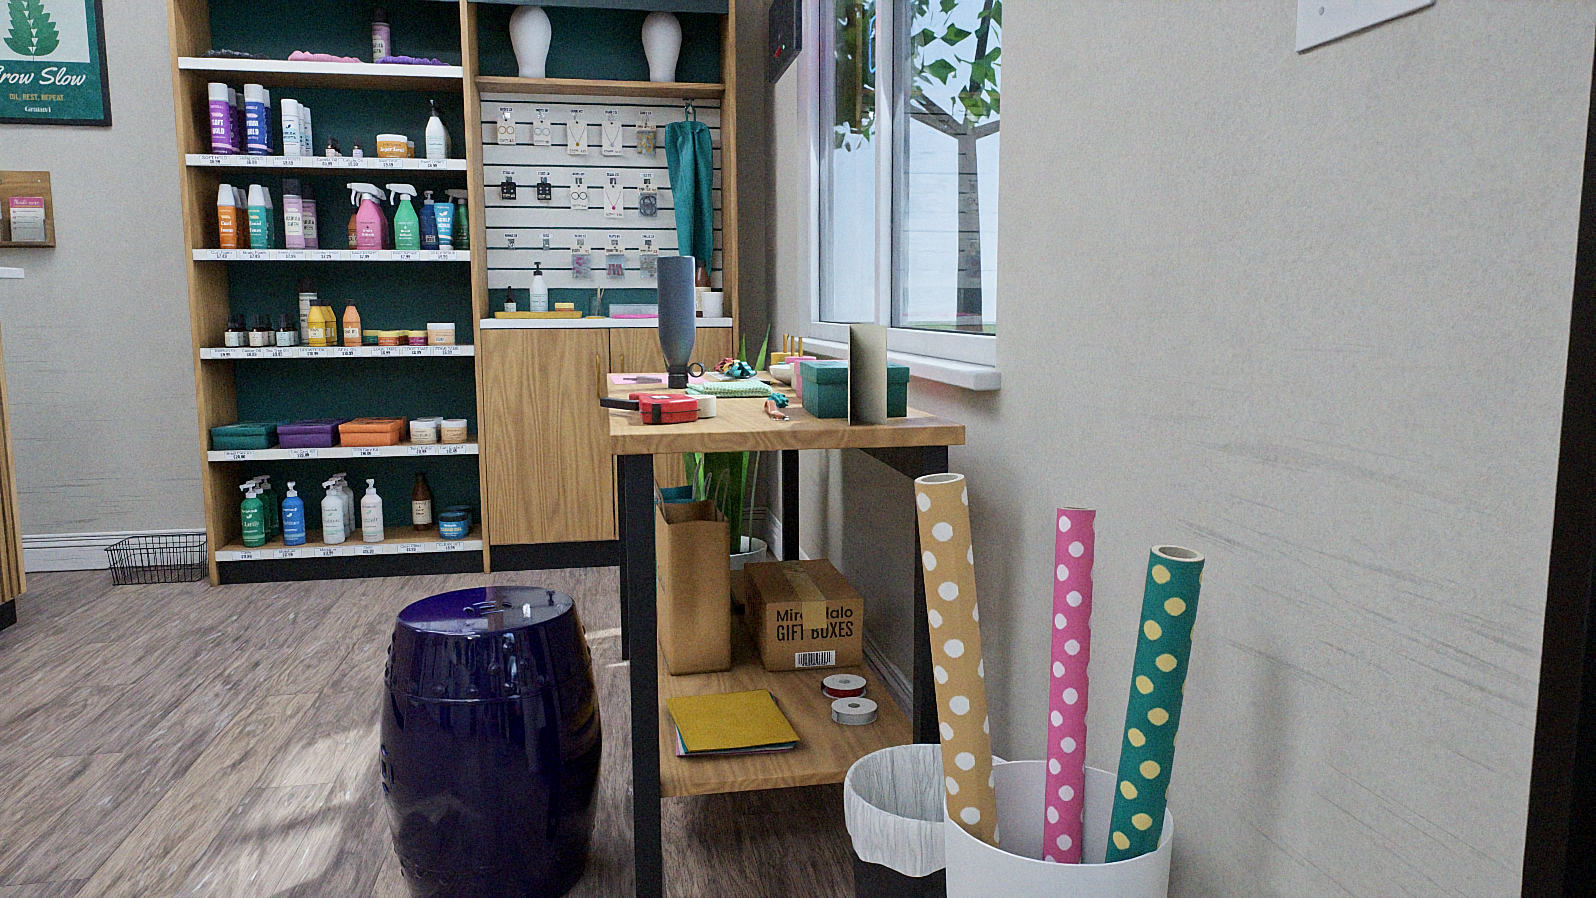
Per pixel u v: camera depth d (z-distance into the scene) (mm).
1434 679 826
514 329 3669
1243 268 1058
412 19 3787
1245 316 1057
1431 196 816
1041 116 1529
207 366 3563
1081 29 1396
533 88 3786
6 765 2205
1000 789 1261
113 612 3305
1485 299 769
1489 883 779
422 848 1609
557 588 3563
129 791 2085
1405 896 863
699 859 1821
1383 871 887
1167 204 1196
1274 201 1006
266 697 2582
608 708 2503
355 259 3549
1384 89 862
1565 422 707
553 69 3893
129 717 2460
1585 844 719
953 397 1949
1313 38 938
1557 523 715
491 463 3711
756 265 4139
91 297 3736
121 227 3726
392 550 3687
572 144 3905
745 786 1633
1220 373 1102
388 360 3915
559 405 3728
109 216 3715
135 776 2151
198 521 3890
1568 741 712
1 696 2596
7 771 2177
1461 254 789
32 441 3759
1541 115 719
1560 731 717
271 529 3822
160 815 1986
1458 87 788
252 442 3580
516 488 3736
